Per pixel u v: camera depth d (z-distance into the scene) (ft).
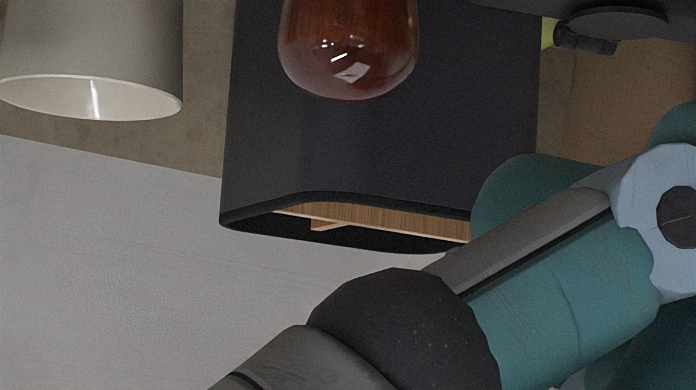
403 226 1.907
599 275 0.761
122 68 1.797
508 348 0.742
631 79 2.188
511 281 0.751
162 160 2.321
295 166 1.780
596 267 0.761
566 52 2.783
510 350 0.743
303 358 0.719
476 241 0.777
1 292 2.163
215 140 2.374
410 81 1.792
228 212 1.904
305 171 1.765
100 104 1.973
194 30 2.370
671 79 2.187
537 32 1.880
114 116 1.970
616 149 2.168
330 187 1.749
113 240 2.266
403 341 0.723
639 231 0.773
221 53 2.392
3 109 2.188
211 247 2.354
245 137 1.893
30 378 2.176
